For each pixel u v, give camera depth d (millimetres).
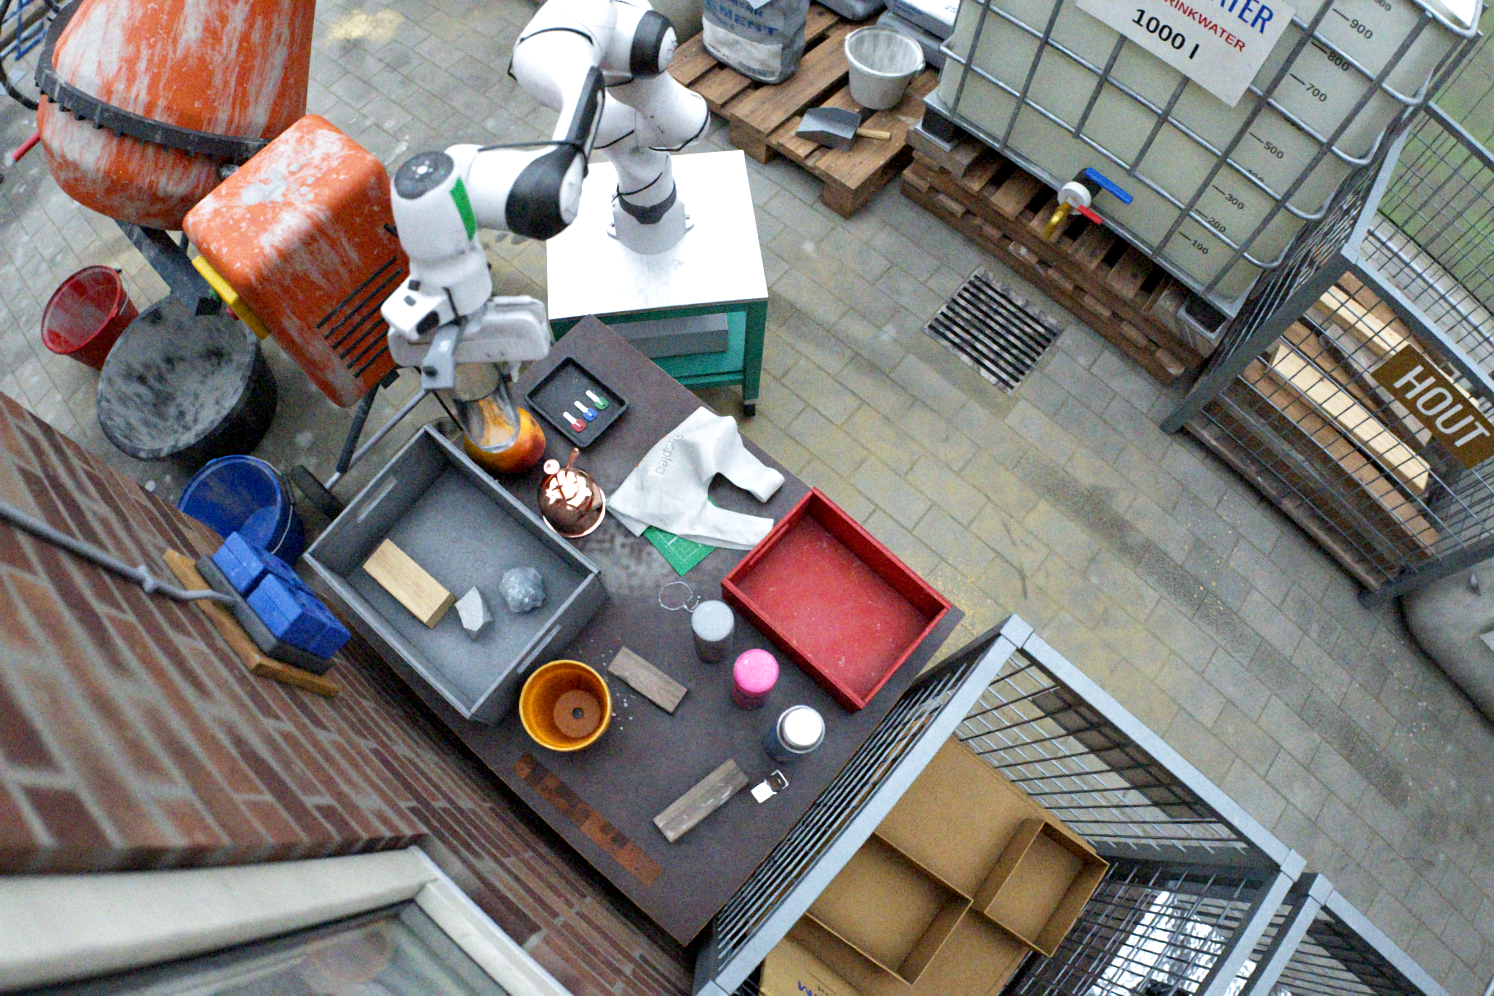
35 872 326
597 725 1379
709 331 1968
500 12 2785
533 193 871
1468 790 1923
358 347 1422
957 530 2158
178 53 1201
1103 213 1998
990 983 1551
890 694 1417
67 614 551
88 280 2160
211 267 1179
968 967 1563
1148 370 2321
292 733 813
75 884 347
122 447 1897
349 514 1335
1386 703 2013
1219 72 1431
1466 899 1815
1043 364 2328
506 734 1382
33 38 2887
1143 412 2287
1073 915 1499
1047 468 2221
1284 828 1906
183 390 2250
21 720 387
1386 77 1173
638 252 1752
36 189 2546
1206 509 2193
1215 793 1102
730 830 1339
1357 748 1972
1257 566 2142
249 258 1113
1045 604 2098
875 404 2270
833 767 1376
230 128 1341
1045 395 2293
